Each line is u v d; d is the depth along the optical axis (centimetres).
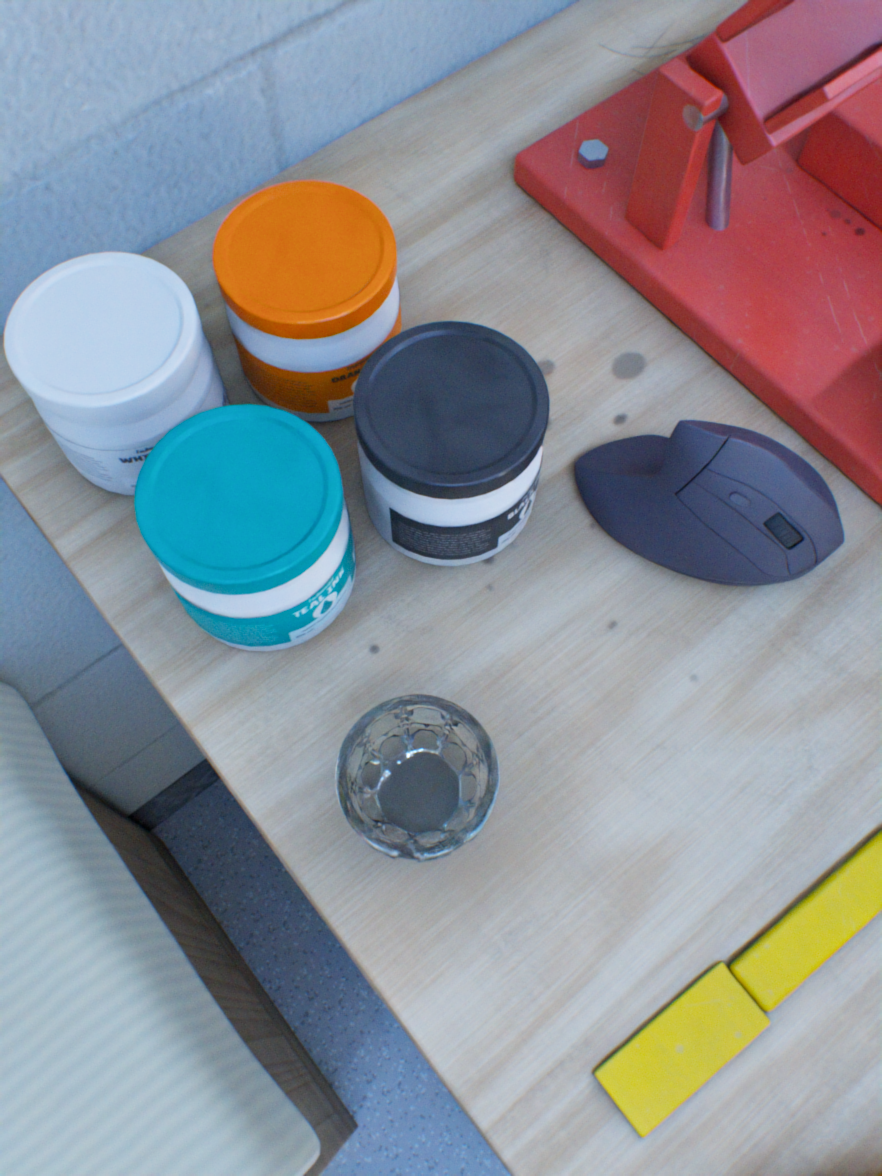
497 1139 36.6
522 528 46.1
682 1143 36.4
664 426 48.9
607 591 45.4
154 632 44.7
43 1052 55.3
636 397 49.6
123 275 43.1
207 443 39.6
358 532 46.7
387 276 42.9
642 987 38.6
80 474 48.0
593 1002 38.4
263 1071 60.7
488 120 57.3
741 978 38.2
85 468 45.6
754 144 43.8
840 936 38.7
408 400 40.4
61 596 73.5
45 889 58.7
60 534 46.7
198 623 43.1
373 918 39.7
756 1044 37.8
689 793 41.6
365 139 56.7
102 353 41.4
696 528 42.6
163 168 50.9
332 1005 115.8
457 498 39.6
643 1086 36.9
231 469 39.2
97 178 48.8
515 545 46.3
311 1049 113.9
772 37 42.8
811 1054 37.6
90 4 42.0
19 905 58.3
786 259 50.5
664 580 45.6
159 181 51.4
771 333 48.7
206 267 53.1
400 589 45.5
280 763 42.2
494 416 40.1
